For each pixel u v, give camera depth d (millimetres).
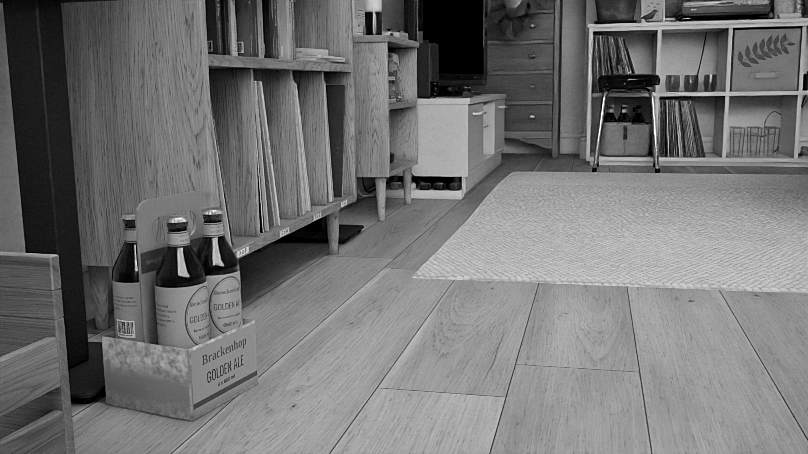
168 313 1142
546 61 4983
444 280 1958
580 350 1433
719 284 1850
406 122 3190
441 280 1959
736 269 1992
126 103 1436
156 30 1401
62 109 1275
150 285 1169
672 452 1035
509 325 1587
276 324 1615
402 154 3215
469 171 3513
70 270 1305
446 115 3440
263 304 1764
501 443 1067
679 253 2195
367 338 1517
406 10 3669
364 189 3518
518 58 5018
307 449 1057
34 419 991
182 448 1065
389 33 2991
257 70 1839
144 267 1155
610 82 4185
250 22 1661
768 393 1225
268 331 1569
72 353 1315
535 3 4515
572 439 1076
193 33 1386
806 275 1918
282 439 1088
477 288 1877
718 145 4605
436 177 4087
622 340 1486
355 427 1123
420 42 3640
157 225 1462
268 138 1723
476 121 3667
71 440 991
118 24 1415
